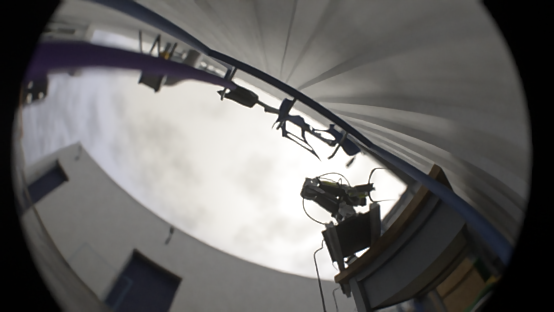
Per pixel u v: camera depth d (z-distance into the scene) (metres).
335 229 0.450
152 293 4.817
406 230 0.405
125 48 0.123
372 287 0.401
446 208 0.296
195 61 2.158
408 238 0.379
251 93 0.759
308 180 0.868
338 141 0.679
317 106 0.583
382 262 0.421
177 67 0.187
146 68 0.127
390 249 0.425
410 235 0.377
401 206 3.190
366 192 0.686
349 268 0.507
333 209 0.692
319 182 0.831
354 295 0.420
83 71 0.050
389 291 0.324
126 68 0.098
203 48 0.454
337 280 0.516
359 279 0.461
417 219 0.382
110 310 1.568
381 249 0.443
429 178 0.293
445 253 0.271
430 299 1.027
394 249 0.408
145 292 4.579
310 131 0.981
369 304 0.352
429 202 0.363
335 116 0.592
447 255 0.284
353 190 0.682
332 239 0.465
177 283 6.374
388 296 0.312
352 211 0.617
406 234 0.396
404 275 0.317
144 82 1.922
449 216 0.271
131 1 0.106
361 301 0.372
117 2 0.081
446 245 0.232
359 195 0.697
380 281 0.389
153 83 1.938
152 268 6.166
